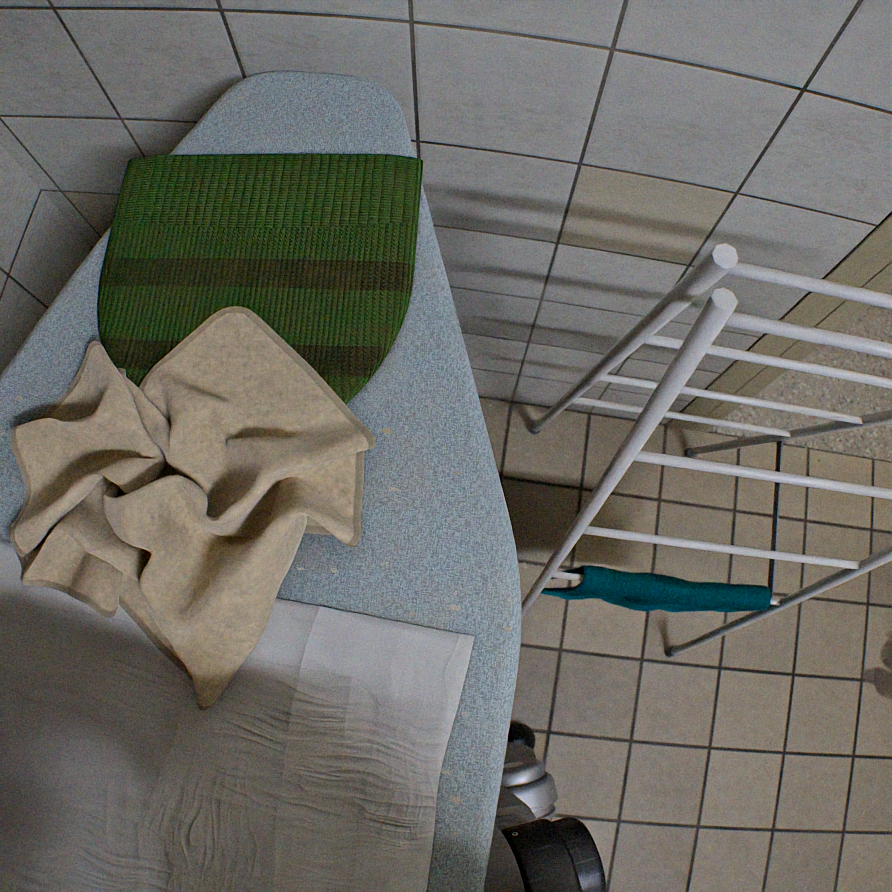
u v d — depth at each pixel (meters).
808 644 1.264
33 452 0.412
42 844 0.368
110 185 0.765
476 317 1.009
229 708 0.393
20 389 0.435
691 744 1.218
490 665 0.403
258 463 0.388
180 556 0.393
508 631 0.409
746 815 1.187
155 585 0.381
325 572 0.414
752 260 0.740
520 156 0.635
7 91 0.600
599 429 1.352
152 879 0.366
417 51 0.518
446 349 0.448
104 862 0.367
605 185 0.658
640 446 0.478
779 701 1.238
